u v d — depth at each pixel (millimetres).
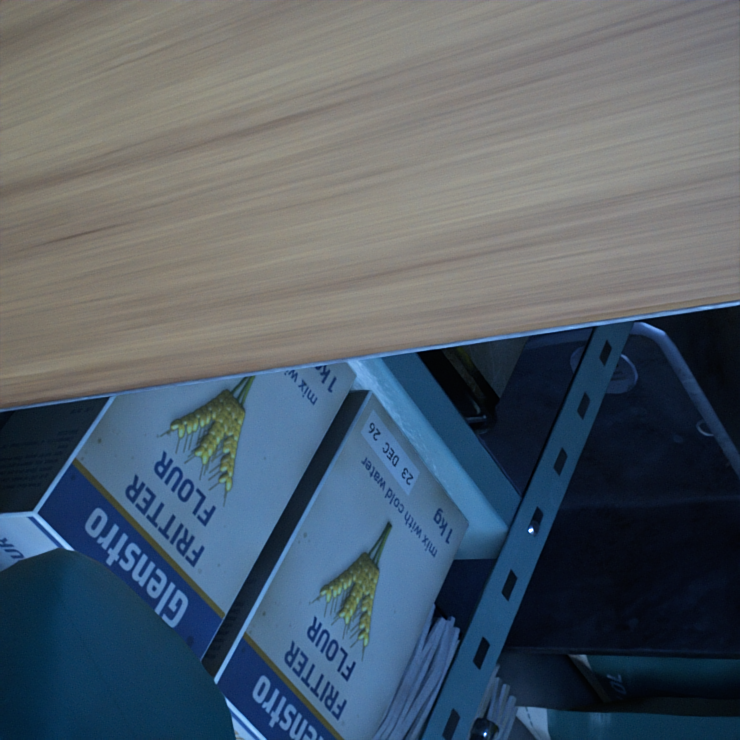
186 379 377
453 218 289
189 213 322
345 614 788
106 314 367
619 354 997
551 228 280
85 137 317
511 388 1523
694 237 267
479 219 286
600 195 268
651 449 1505
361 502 806
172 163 312
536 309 299
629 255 277
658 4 232
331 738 771
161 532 692
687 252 270
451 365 895
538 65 251
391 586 822
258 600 736
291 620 753
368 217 299
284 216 310
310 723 758
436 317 315
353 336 332
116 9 283
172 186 318
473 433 863
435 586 855
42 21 294
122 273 351
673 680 1518
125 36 288
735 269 268
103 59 295
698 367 1107
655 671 1537
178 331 360
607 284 285
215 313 347
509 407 1549
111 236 341
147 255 341
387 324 323
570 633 1502
